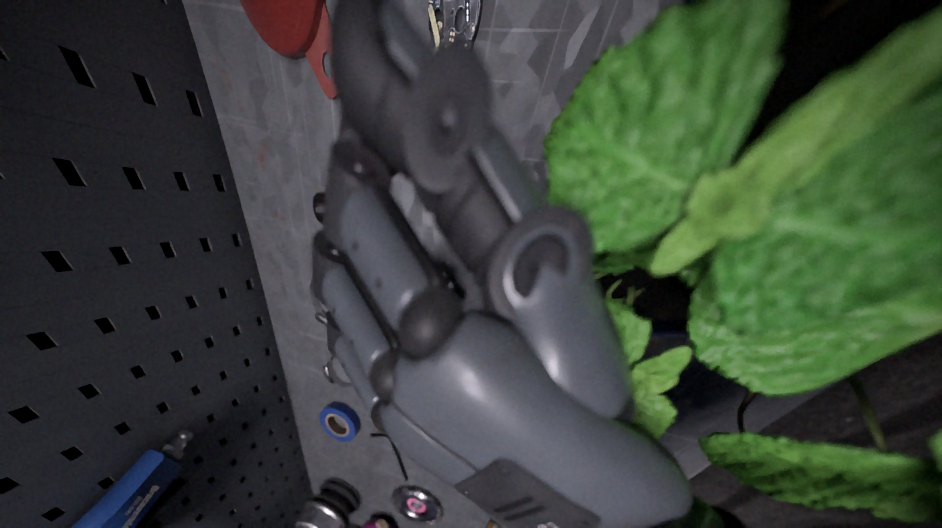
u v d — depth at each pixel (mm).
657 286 135
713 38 56
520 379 72
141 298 242
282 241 296
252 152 257
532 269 67
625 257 96
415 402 87
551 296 68
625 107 65
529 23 171
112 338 234
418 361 79
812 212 62
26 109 179
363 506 598
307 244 288
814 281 66
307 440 516
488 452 86
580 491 83
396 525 597
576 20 166
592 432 76
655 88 62
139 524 287
